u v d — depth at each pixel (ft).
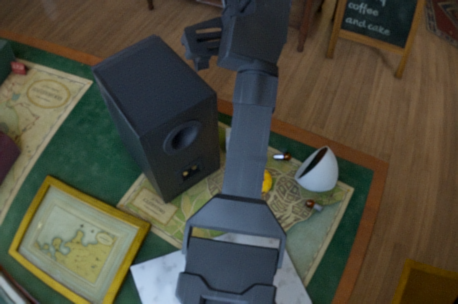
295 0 6.740
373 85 6.211
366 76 6.338
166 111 2.067
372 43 6.029
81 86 3.523
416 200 4.894
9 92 3.535
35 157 3.036
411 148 5.429
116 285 2.349
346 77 6.311
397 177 5.133
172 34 7.005
